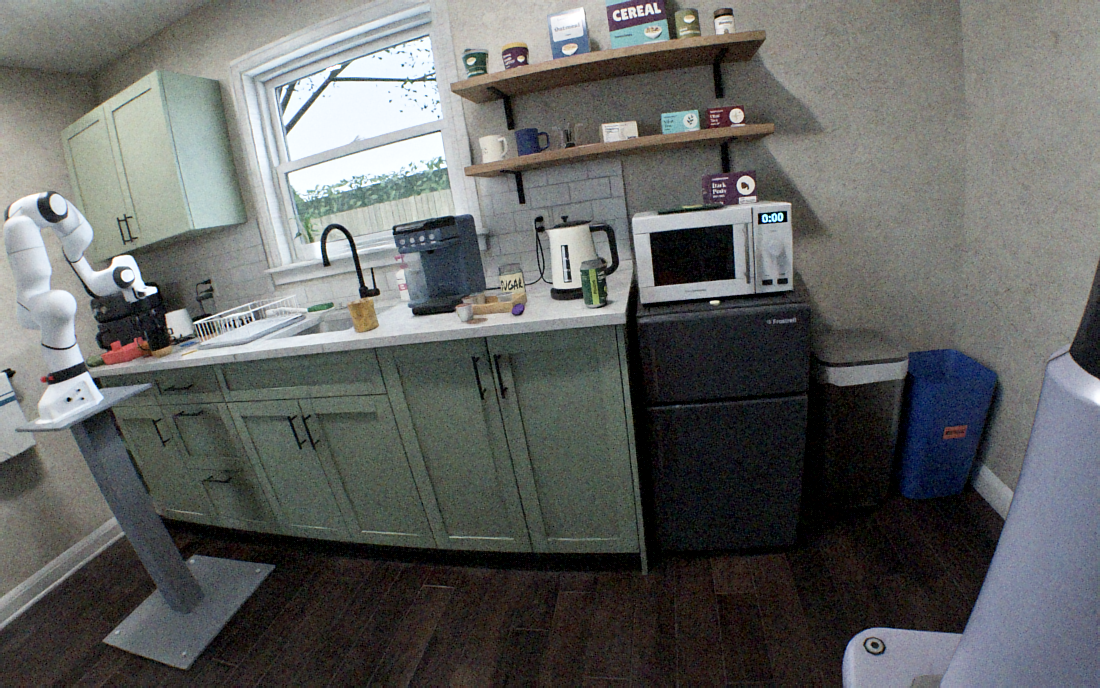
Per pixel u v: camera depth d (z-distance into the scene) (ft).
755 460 4.282
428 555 5.416
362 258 6.124
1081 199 2.998
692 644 3.795
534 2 4.768
